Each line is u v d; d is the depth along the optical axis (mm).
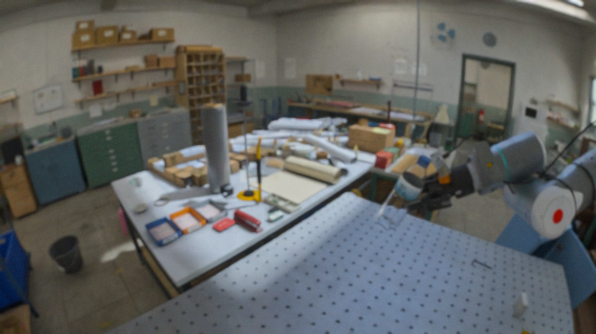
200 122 4435
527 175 385
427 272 782
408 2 3557
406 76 4099
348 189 2701
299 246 962
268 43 5656
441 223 2349
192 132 4418
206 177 1462
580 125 1977
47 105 2408
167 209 1181
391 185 2679
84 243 1831
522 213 361
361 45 4476
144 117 3394
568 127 2253
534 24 2169
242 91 1138
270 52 5791
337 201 1316
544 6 1506
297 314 652
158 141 3632
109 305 1263
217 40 4590
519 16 2318
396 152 1798
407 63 4004
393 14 3832
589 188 228
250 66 5455
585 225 1200
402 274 788
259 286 756
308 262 873
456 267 782
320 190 1418
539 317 446
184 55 3639
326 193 1392
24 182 1931
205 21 4229
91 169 2823
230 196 1241
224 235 1007
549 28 1987
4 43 1413
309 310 666
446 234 989
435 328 552
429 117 3842
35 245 1583
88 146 2721
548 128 2550
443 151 2173
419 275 773
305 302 696
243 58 4856
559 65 2092
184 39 4033
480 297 620
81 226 2080
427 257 859
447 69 3551
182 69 3788
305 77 5603
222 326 595
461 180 456
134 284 1510
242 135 5291
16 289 767
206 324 595
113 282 1476
